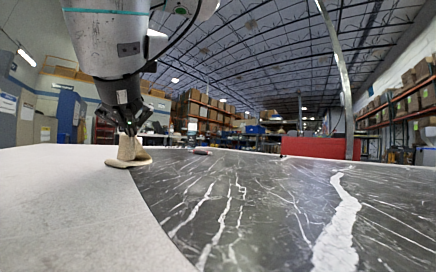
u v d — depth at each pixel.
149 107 0.212
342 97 0.628
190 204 0.118
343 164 0.356
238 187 0.178
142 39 0.104
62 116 1.774
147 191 0.132
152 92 7.457
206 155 0.541
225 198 0.139
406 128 3.512
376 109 5.688
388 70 4.422
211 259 0.052
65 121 1.845
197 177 0.216
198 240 0.067
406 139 3.292
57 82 2.886
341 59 0.570
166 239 0.066
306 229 0.072
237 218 0.097
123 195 0.111
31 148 0.181
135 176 0.175
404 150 0.805
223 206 0.119
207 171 0.265
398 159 3.947
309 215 0.090
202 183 0.187
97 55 0.077
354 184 0.148
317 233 0.064
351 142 0.563
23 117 0.515
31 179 0.066
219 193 0.153
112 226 0.062
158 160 0.334
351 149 0.561
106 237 0.051
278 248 0.058
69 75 3.433
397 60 3.332
